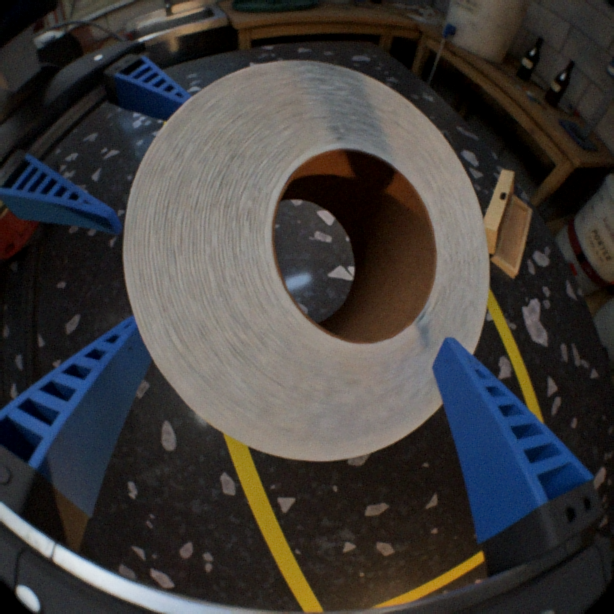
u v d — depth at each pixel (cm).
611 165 69.3
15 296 41.4
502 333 45.0
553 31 61.4
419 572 29.4
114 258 45.9
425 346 10.7
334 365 9.0
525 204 55.7
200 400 7.4
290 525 32.7
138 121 61.3
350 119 9.5
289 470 35.9
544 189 80.1
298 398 8.5
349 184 12.3
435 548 31.2
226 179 7.7
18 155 7.9
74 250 46.1
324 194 13.9
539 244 53.6
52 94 8.8
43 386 5.0
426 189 10.9
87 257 45.7
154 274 6.9
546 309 47.5
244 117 7.9
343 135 9.3
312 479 35.6
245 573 28.9
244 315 7.9
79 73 9.6
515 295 48.0
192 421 37.4
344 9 89.7
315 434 8.7
